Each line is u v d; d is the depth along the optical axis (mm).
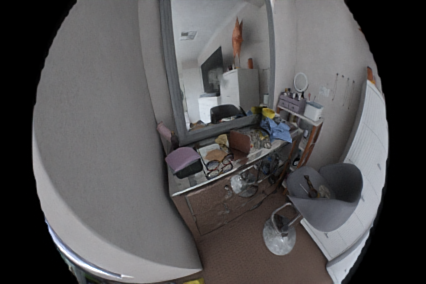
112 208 101
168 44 392
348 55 260
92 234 51
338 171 379
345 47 254
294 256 548
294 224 574
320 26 401
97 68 101
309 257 467
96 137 101
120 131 178
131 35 256
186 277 569
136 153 241
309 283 261
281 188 1158
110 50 135
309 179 501
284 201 1017
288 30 639
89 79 84
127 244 99
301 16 528
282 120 758
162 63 486
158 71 496
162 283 498
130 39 250
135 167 217
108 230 77
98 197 81
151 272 190
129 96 246
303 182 498
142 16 324
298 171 575
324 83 615
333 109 588
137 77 334
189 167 472
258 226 873
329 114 641
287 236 686
